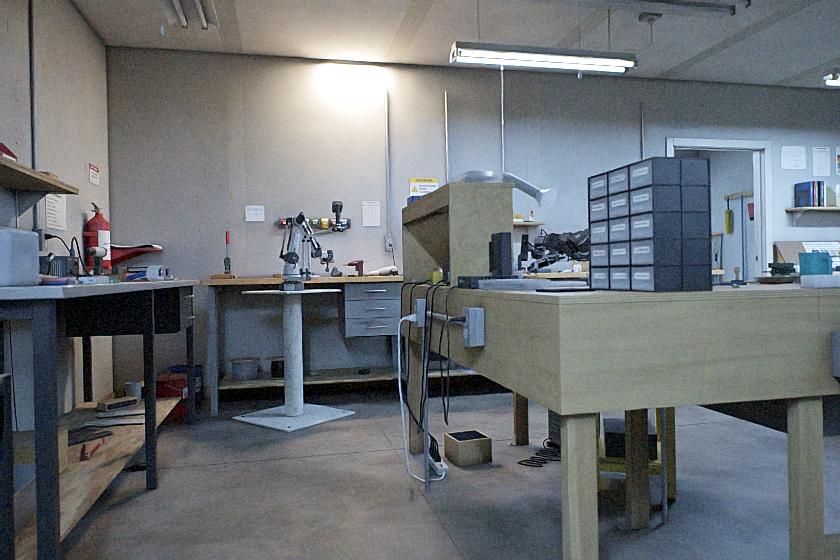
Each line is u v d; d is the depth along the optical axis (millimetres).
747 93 5522
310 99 4653
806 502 1454
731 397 1385
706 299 1370
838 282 1476
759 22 4132
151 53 4400
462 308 1829
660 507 2274
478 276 1938
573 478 1319
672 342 1351
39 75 3124
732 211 7782
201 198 4478
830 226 5727
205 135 4483
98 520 2250
